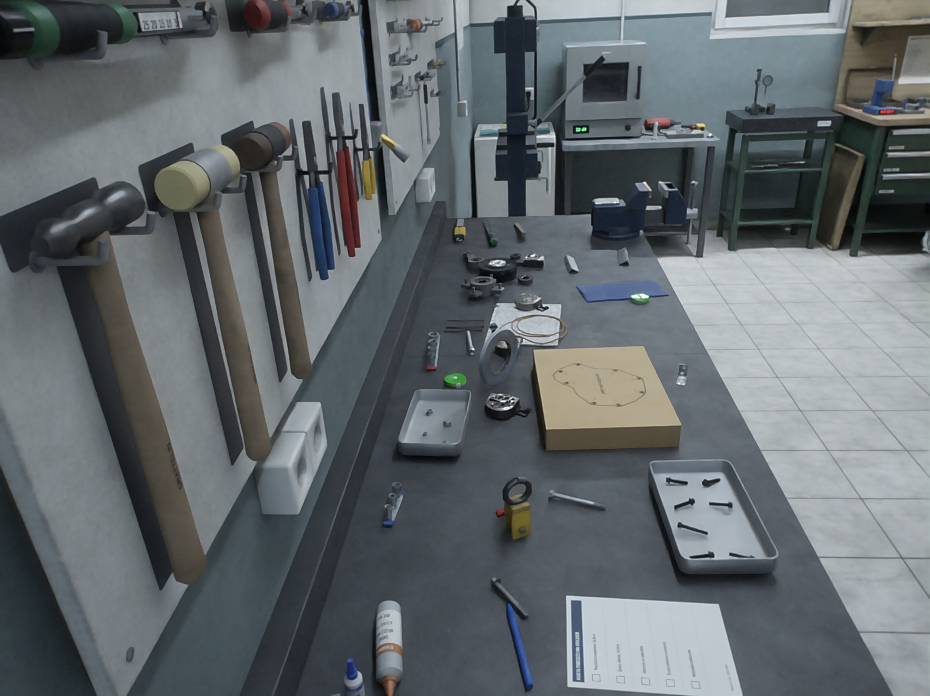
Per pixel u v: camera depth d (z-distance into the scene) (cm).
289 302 79.1
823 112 460.4
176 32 56.6
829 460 271.8
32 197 41.5
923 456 271.4
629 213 241.3
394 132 163.4
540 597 99.6
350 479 116.2
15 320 40.0
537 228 258.5
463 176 413.7
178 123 59.4
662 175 522.3
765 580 100.6
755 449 129.1
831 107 493.2
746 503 111.8
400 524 115.0
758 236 518.7
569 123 459.3
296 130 91.1
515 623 94.5
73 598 45.3
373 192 128.2
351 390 134.0
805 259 471.0
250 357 65.7
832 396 313.7
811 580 100.2
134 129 52.6
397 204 166.4
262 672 82.2
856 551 227.8
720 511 112.7
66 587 44.8
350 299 134.0
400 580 103.8
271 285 81.2
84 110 46.5
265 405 78.9
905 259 462.5
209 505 64.5
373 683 88.2
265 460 84.9
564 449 131.5
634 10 473.8
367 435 129.4
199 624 70.0
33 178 41.6
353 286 121.4
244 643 81.3
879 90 441.8
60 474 43.7
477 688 86.9
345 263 116.0
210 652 72.4
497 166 302.9
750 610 95.9
